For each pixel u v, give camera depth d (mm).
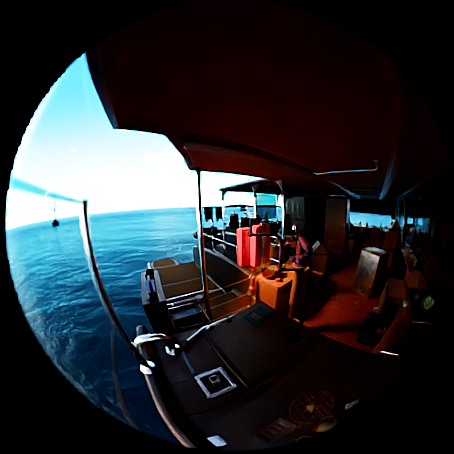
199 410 161
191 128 627
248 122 601
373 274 1536
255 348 515
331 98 305
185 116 506
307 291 2217
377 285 1539
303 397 178
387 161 643
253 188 2809
